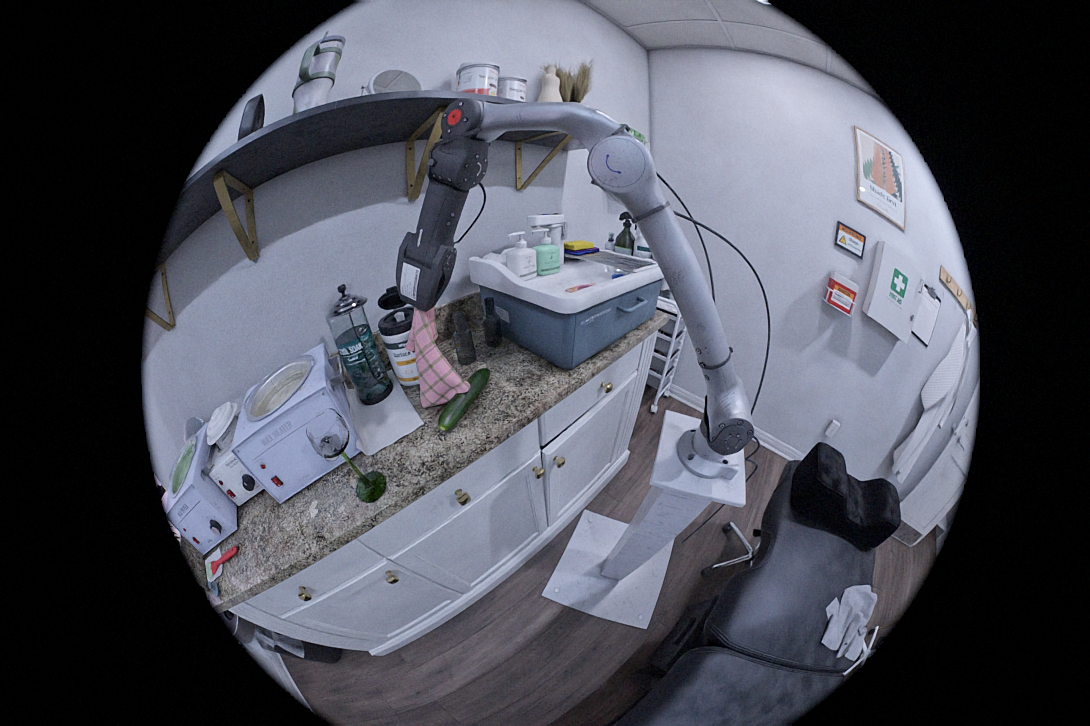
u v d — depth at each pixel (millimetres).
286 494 257
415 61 252
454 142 227
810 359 1045
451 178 264
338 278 488
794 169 651
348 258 488
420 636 578
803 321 1012
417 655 493
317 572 229
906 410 481
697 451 366
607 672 519
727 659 207
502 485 588
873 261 513
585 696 420
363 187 421
